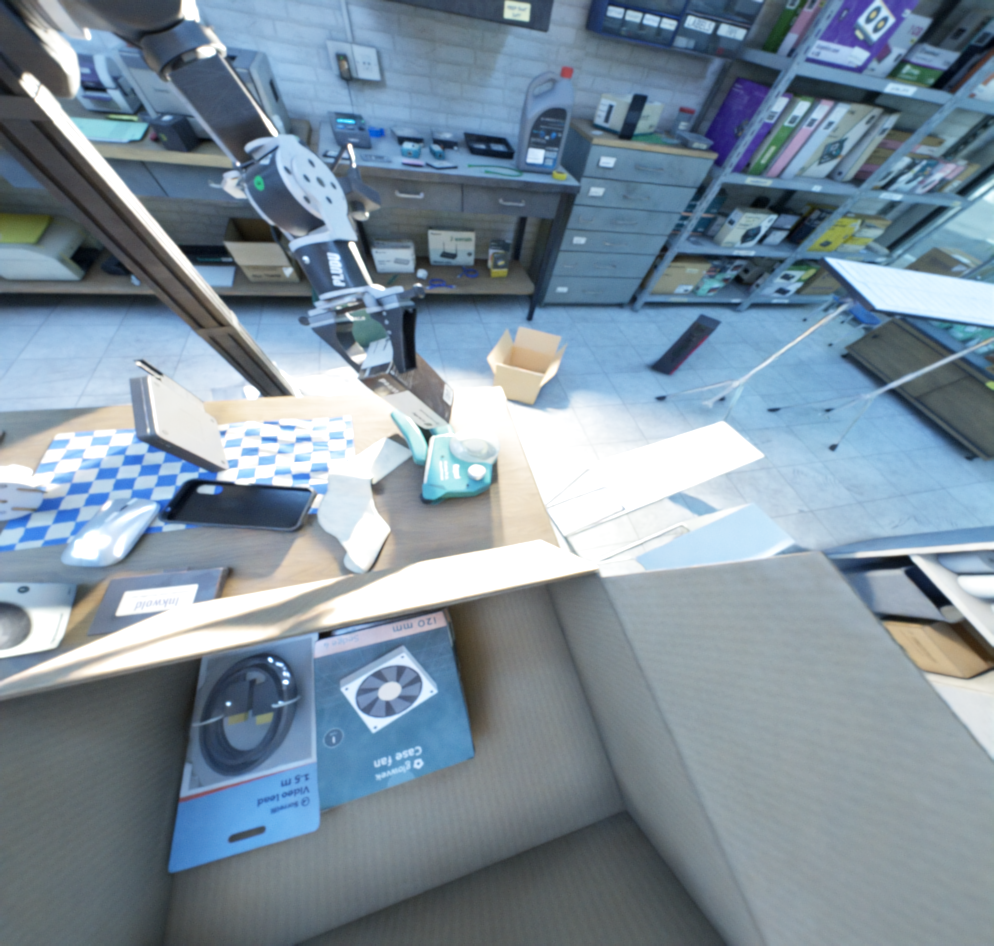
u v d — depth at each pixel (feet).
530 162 4.094
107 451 1.468
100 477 1.400
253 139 1.107
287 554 1.328
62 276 4.403
